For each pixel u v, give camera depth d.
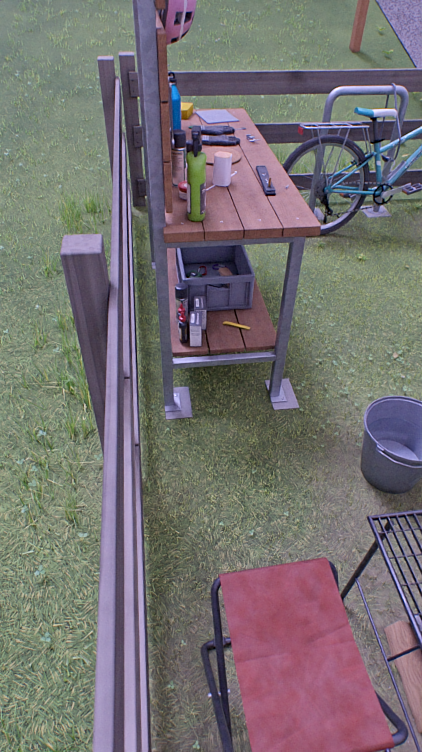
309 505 1.677
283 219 1.518
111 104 2.861
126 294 1.689
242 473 1.770
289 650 0.969
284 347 1.868
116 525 0.712
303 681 0.925
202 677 1.289
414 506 1.683
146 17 1.117
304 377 2.156
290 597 1.036
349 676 0.931
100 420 1.419
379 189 3.030
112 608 0.619
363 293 2.653
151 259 2.846
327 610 1.020
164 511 1.649
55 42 4.421
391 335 2.393
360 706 0.893
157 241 1.495
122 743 0.594
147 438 1.883
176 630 1.371
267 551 1.551
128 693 0.813
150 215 2.662
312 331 2.405
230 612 1.011
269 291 2.663
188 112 2.279
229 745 0.889
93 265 1.076
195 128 1.335
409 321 2.462
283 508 1.667
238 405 2.022
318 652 0.967
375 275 2.807
